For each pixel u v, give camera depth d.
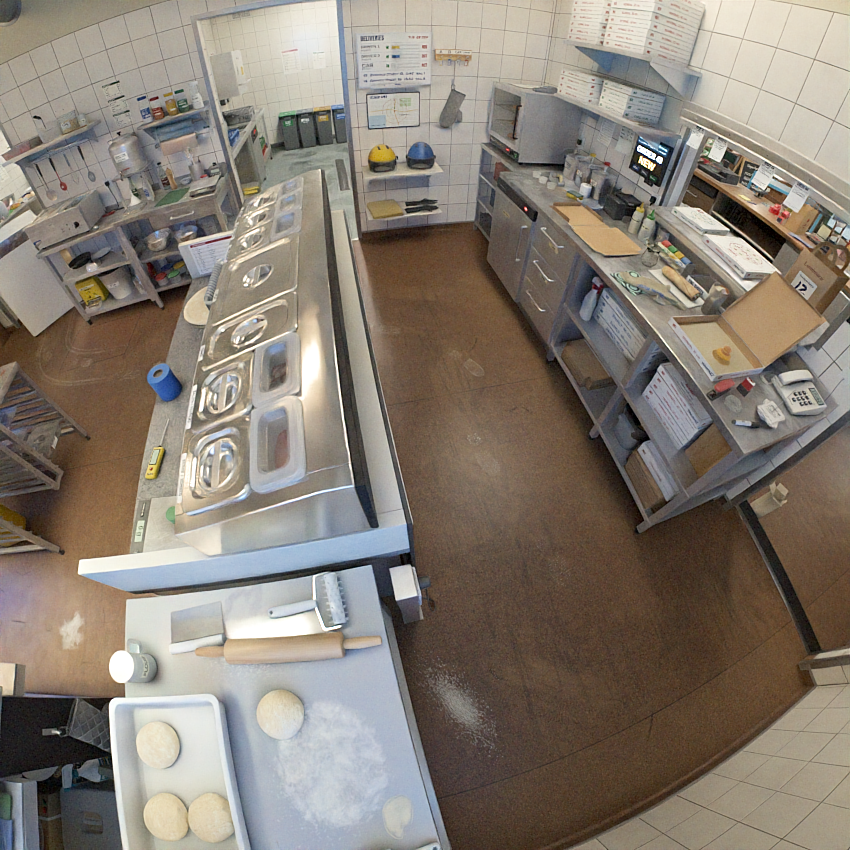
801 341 1.185
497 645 1.486
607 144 2.099
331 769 0.588
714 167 3.011
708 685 1.304
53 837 0.578
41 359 2.477
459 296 2.896
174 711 0.617
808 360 1.228
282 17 3.939
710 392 1.194
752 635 1.419
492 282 3.029
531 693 1.356
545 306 2.295
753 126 1.135
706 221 1.706
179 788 0.512
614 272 1.636
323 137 5.470
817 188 0.896
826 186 0.864
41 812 0.610
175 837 0.423
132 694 0.621
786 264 2.426
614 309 1.851
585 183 2.172
